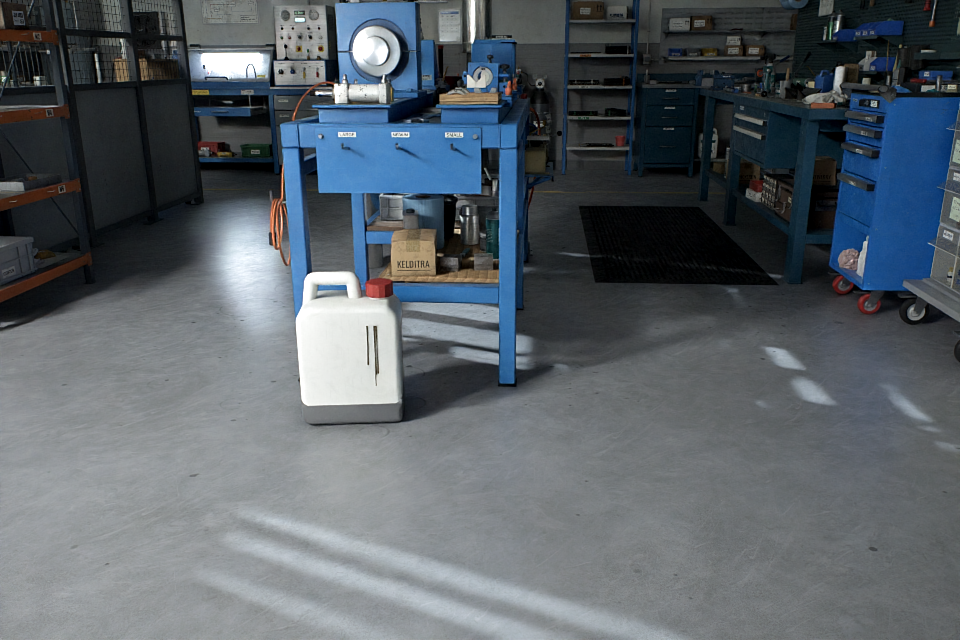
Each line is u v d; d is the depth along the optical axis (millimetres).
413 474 2358
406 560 1953
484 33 4611
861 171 3775
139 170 5842
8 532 2076
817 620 1739
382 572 1908
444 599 1811
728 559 1952
